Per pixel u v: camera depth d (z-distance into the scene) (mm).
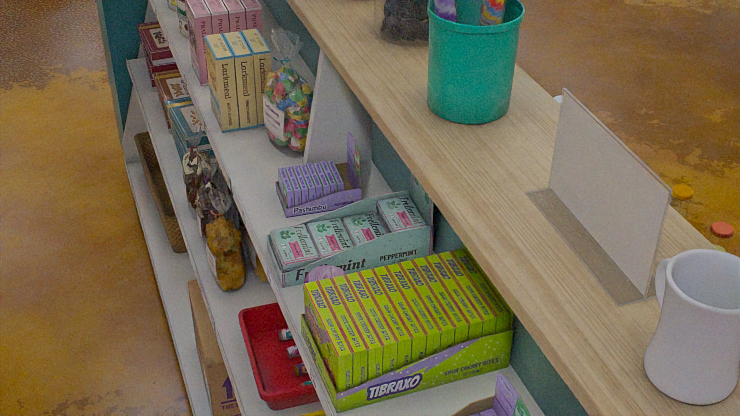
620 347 914
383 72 1396
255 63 1765
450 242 1444
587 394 866
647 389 868
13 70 3852
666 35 4223
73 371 2439
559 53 4052
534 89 1357
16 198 3089
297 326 1370
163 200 2856
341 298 1277
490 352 1275
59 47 4036
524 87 1362
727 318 785
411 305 1264
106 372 2438
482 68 1217
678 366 838
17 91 3702
